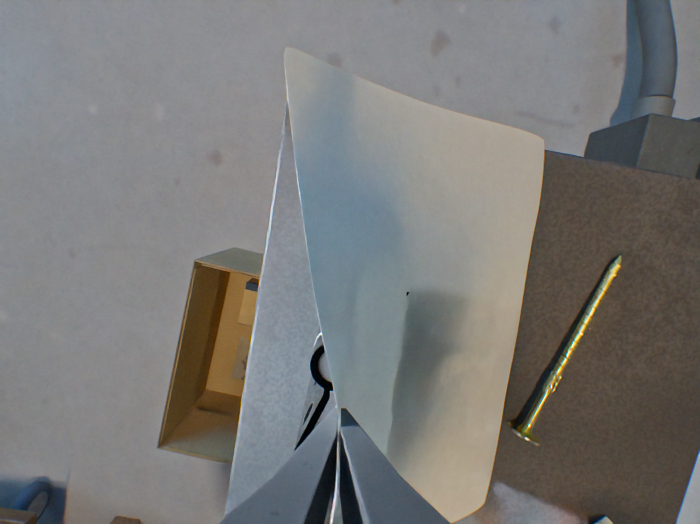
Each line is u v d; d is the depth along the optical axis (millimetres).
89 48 777
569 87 805
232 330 860
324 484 86
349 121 134
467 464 209
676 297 251
